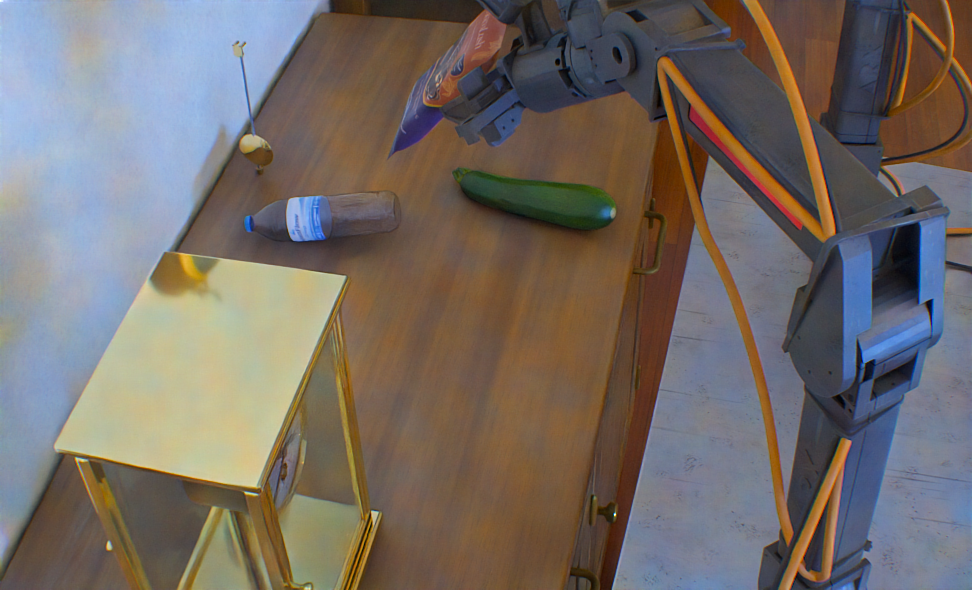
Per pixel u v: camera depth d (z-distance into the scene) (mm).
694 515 1121
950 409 1199
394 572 1113
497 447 1216
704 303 1319
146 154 1349
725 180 1467
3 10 1012
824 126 1305
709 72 809
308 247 1435
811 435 821
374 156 1555
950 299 1313
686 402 1220
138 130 1320
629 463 2343
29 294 1136
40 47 1087
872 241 725
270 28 1661
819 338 745
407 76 1682
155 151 1370
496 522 1151
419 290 1378
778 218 771
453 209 1476
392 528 1149
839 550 872
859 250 700
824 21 3472
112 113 1253
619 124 1591
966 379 1227
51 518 1158
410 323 1342
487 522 1151
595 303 1357
